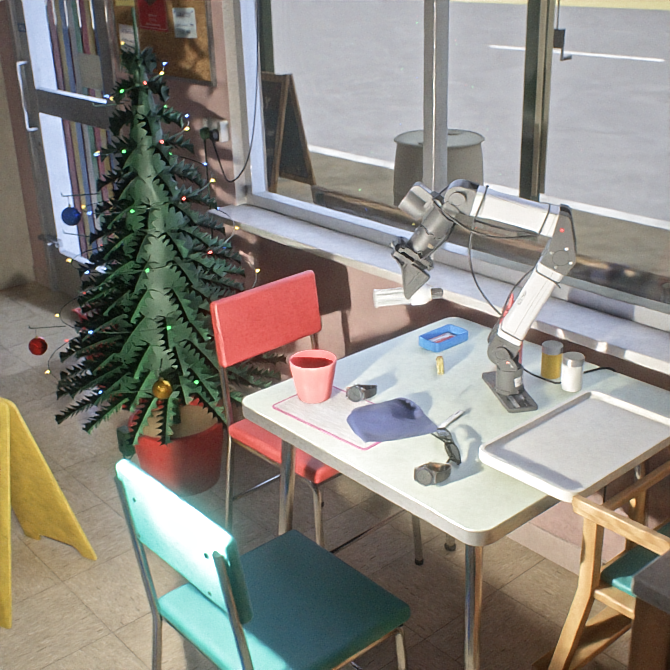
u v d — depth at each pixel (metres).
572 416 2.074
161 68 3.711
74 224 2.838
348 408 2.174
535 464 1.895
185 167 2.977
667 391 2.210
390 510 3.109
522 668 2.432
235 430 2.665
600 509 1.726
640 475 2.222
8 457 2.562
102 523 3.091
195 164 3.740
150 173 2.854
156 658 2.017
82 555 2.922
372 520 3.060
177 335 2.869
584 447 1.951
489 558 2.858
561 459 1.910
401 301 2.172
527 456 1.925
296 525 3.047
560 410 2.094
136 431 2.873
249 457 3.451
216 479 3.289
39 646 2.563
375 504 3.144
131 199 2.894
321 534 2.514
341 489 3.235
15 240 5.173
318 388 2.179
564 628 1.894
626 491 1.865
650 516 2.526
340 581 2.024
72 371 3.065
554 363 2.269
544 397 2.201
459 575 2.787
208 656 1.866
